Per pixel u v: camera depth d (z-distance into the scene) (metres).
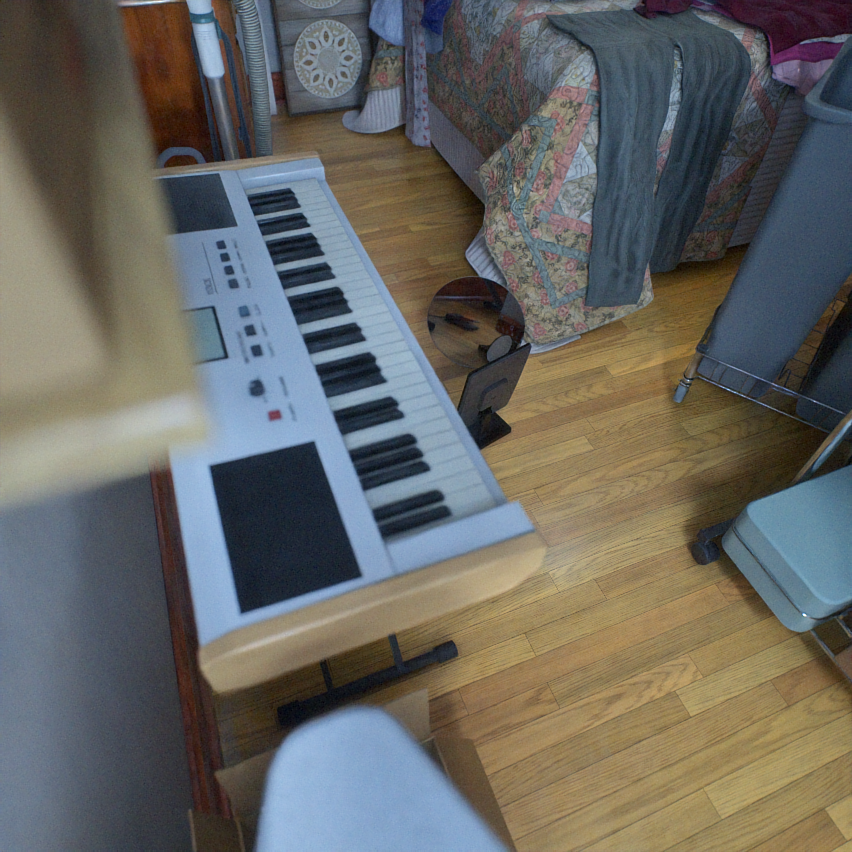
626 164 1.747
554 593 1.463
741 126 1.913
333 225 1.138
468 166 2.525
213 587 0.638
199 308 0.928
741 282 1.548
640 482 1.681
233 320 0.917
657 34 1.743
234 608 0.622
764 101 1.878
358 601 0.632
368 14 2.921
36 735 0.571
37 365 0.165
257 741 1.239
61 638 0.690
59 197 0.168
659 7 1.823
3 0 0.166
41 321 0.157
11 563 0.619
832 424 1.645
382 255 2.339
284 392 0.827
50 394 0.171
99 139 0.270
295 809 0.416
